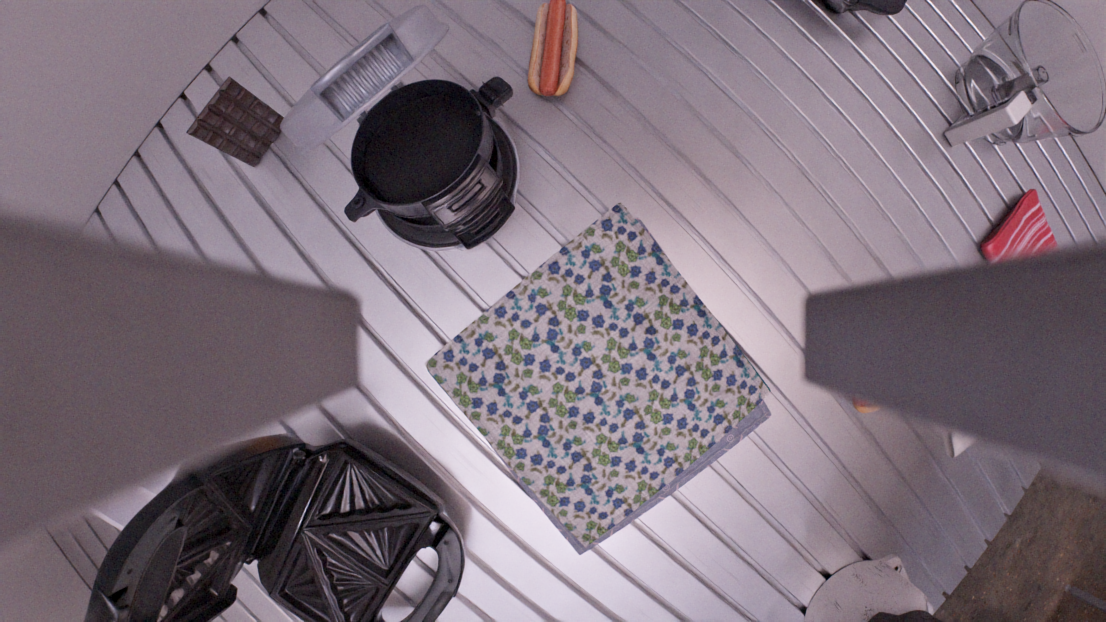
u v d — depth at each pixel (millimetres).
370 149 363
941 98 491
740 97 480
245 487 326
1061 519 1452
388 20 470
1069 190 499
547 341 466
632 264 470
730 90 481
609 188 474
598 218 473
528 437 464
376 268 477
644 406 468
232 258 459
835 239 481
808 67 484
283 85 464
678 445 469
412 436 463
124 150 438
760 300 479
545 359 466
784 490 475
